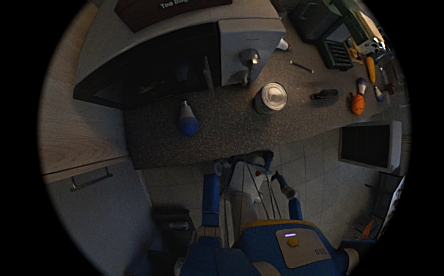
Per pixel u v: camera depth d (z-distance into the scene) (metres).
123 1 0.090
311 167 1.349
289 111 0.435
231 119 0.432
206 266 0.118
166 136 0.429
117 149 0.375
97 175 0.670
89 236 0.350
